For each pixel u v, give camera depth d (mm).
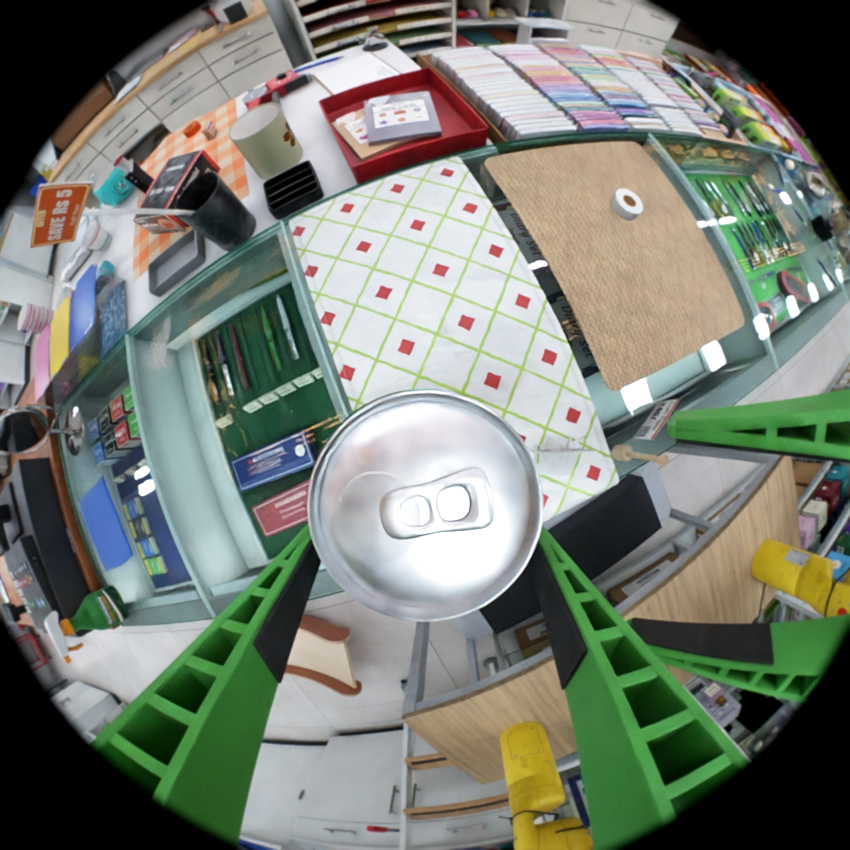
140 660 1342
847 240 295
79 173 693
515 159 403
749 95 391
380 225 412
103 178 397
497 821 501
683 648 58
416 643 723
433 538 83
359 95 429
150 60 522
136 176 380
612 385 391
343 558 81
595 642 51
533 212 401
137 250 469
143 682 1342
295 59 1139
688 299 387
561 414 396
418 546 82
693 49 956
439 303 405
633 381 390
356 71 454
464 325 403
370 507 83
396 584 81
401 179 412
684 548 1087
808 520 635
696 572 434
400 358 406
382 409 86
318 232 416
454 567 82
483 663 1218
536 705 441
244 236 439
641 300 391
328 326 411
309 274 414
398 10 722
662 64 416
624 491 1000
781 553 355
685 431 56
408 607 80
